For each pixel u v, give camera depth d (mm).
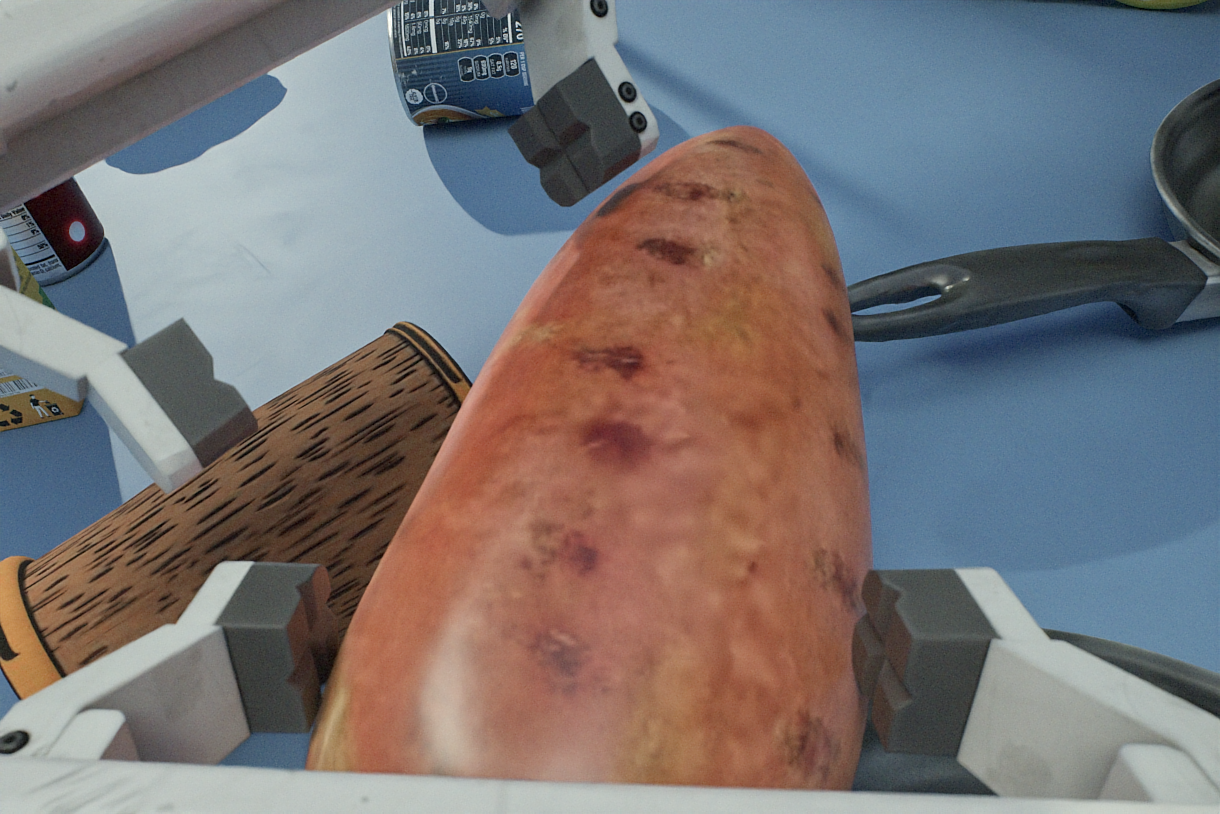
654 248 138
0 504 399
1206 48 453
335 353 423
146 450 108
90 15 99
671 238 139
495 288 432
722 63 535
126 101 127
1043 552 288
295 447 256
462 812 65
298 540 251
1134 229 377
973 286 300
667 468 114
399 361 269
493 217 472
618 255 139
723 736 101
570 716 101
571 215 460
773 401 122
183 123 624
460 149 526
